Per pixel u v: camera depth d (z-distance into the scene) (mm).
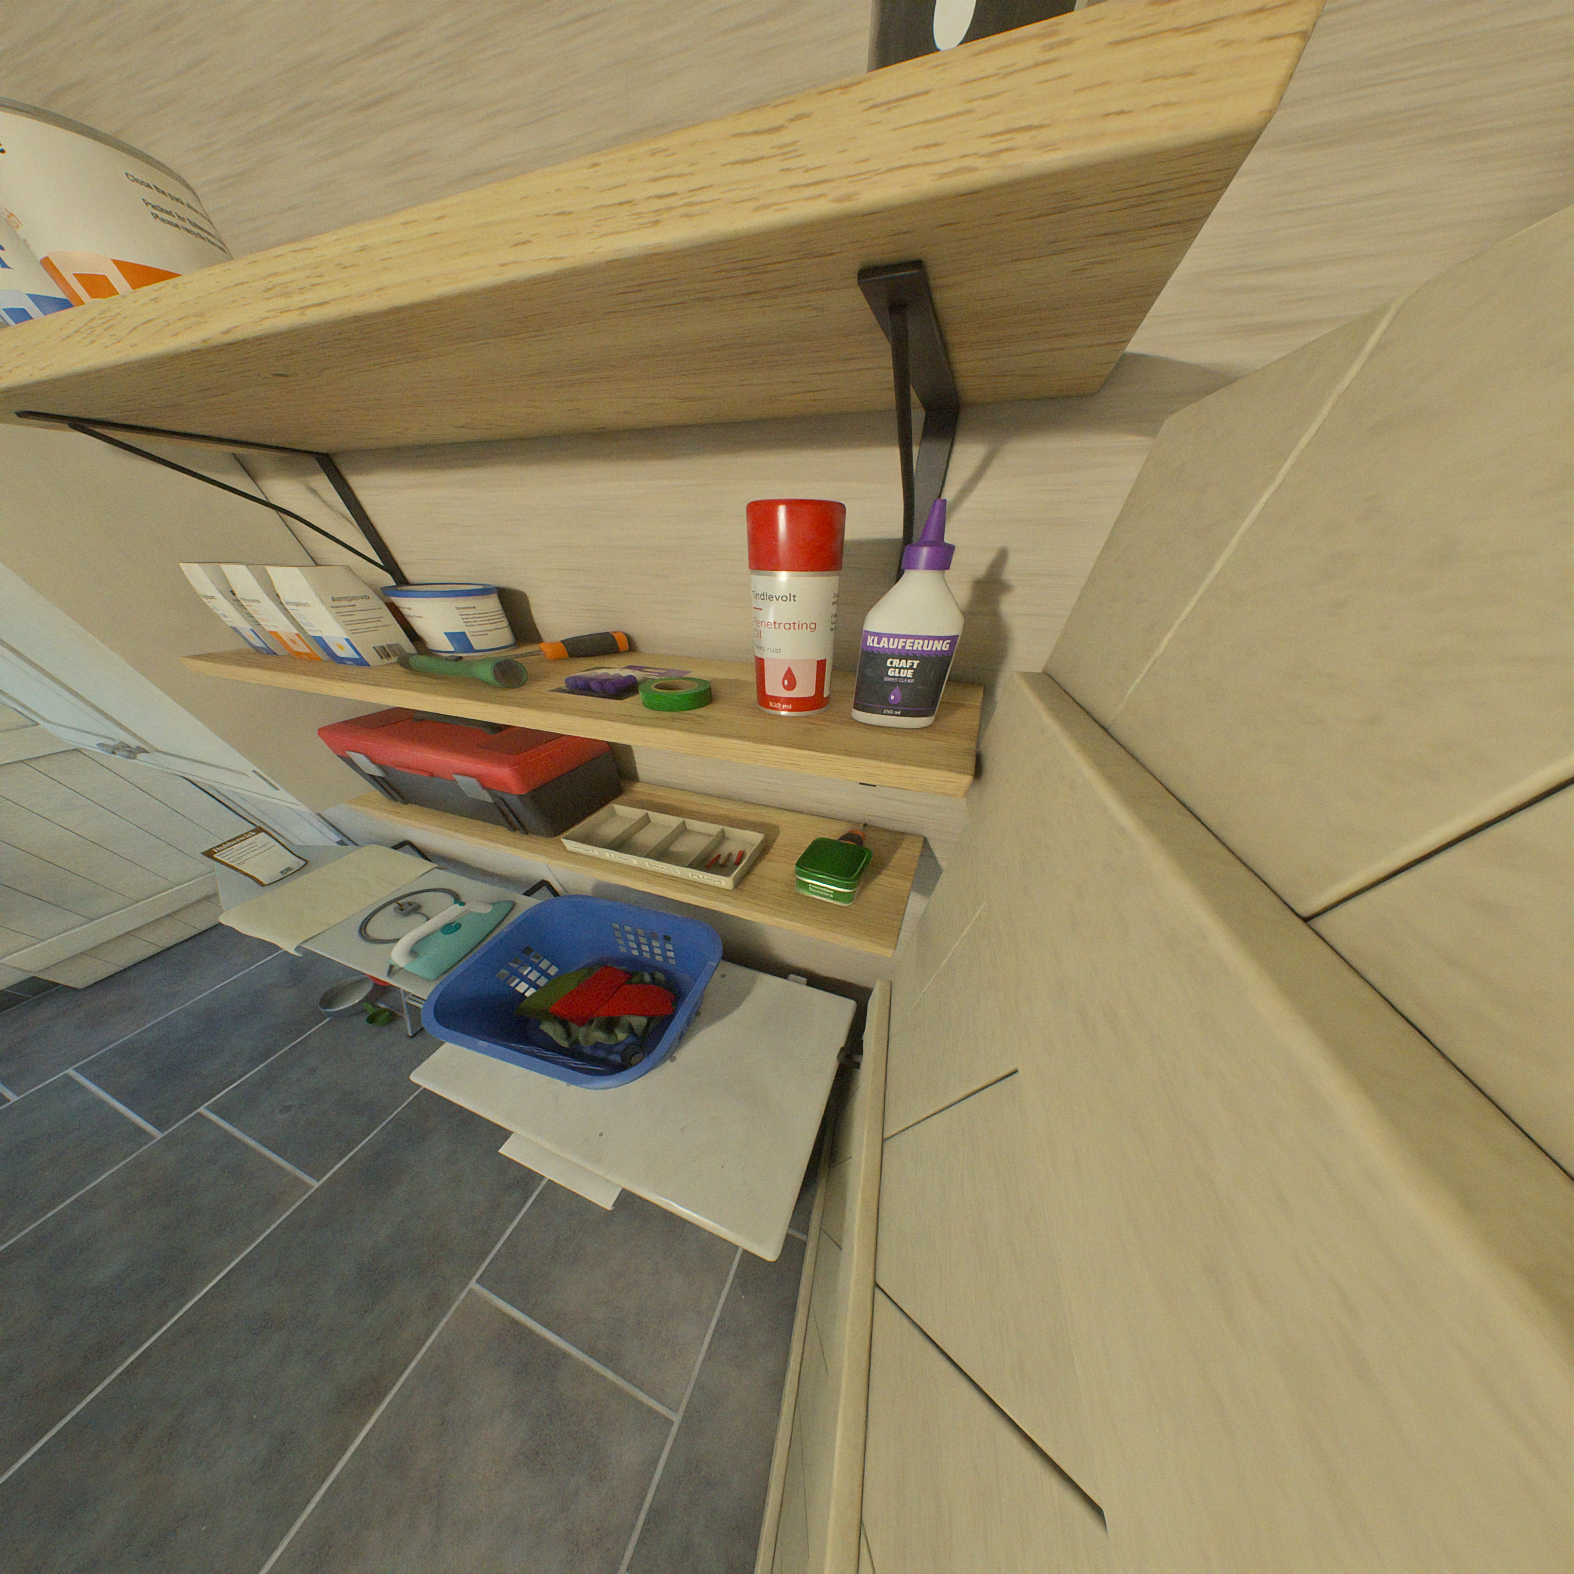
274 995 1741
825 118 120
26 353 265
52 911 1629
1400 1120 56
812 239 142
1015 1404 150
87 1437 880
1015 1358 156
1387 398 93
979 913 304
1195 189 121
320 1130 1343
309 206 345
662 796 723
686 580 469
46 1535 793
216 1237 1135
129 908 1781
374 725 609
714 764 672
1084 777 147
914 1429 232
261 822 2102
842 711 363
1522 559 68
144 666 530
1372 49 189
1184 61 100
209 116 326
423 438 420
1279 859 96
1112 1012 109
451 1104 1409
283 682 465
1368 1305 52
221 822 1960
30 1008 1682
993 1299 179
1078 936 131
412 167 310
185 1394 926
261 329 210
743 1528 806
